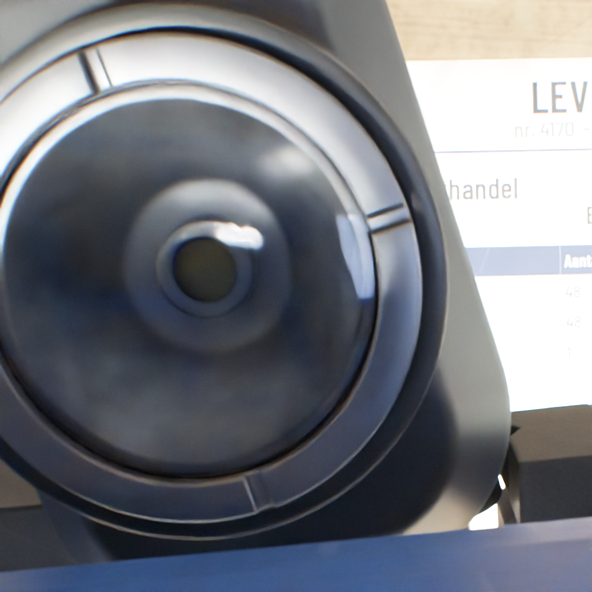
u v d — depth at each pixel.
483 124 0.522
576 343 0.524
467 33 0.522
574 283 0.523
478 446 0.107
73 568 0.085
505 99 0.522
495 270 0.523
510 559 0.081
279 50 0.090
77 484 0.096
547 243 0.523
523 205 0.523
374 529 0.106
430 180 0.104
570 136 0.522
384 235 0.092
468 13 0.522
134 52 0.088
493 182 0.522
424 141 0.103
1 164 0.089
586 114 0.522
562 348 0.524
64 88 0.088
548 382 0.524
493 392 0.108
